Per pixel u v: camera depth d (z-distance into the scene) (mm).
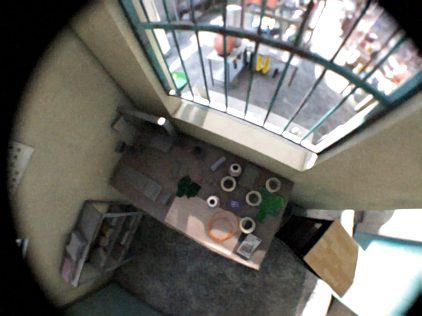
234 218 943
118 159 1023
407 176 329
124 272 1417
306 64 2507
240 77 2288
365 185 545
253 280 1459
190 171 1029
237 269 1497
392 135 262
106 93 670
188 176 1011
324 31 3236
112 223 1000
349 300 1066
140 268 1451
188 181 978
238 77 2287
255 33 278
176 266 1487
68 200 658
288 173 910
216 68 2357
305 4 1942
